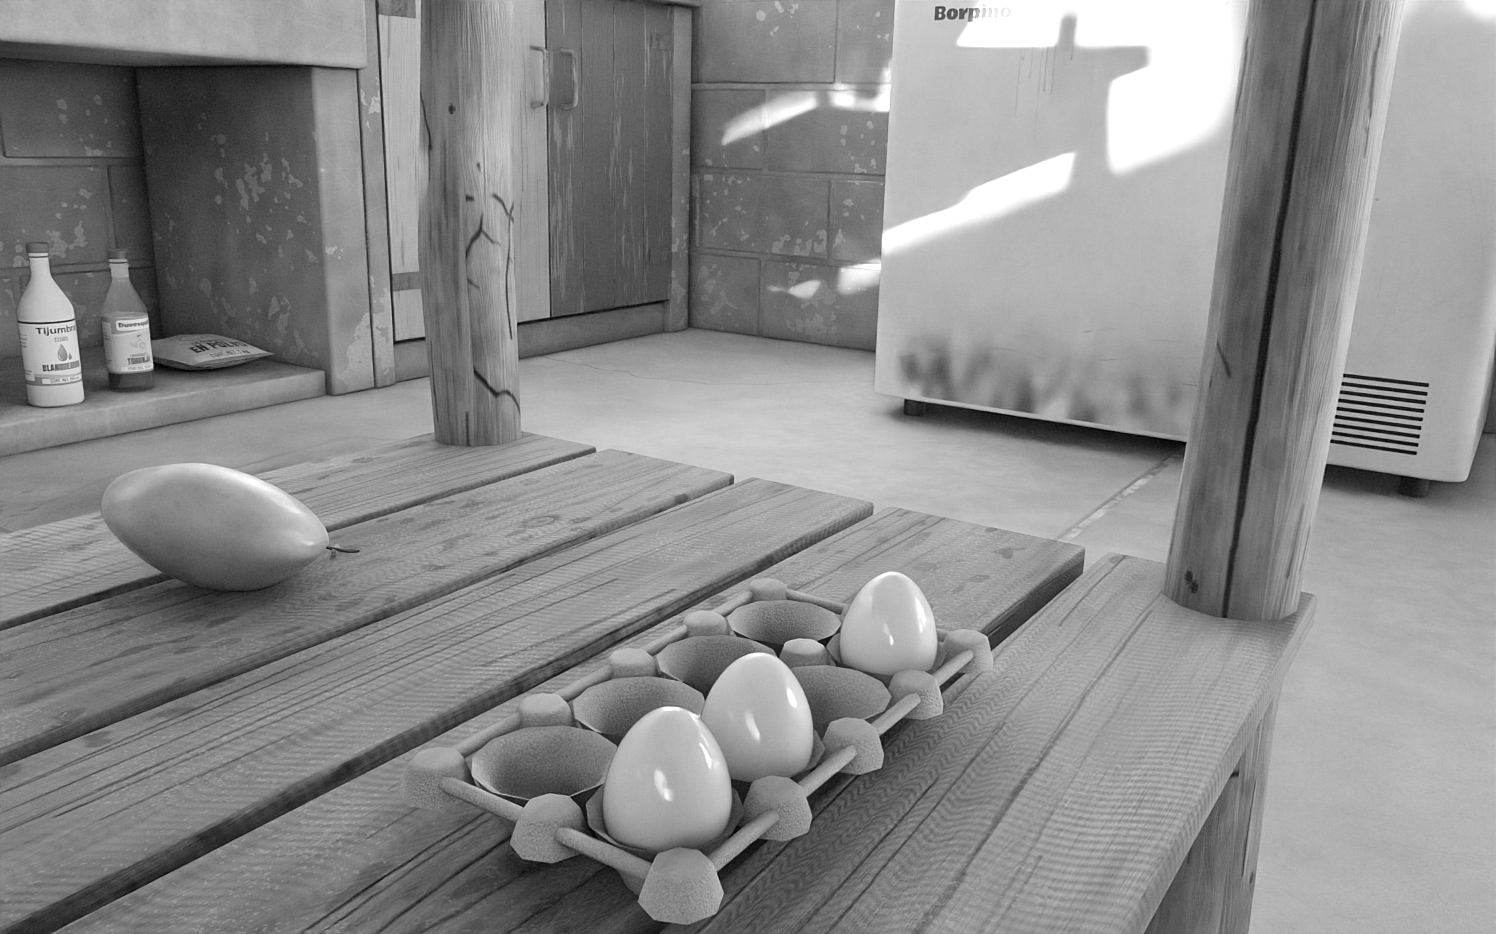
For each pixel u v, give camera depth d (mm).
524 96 2600
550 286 2772
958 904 388
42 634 569
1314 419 600
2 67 2269
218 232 2409
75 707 500
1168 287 1949
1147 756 487
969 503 1752
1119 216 1968
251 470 1811
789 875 401
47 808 427
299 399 2273
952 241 2137
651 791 369
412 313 2441
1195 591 640
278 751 470
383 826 421
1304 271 577
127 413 1996
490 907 379
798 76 2944
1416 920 825
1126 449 2093
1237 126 591
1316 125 561
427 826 422
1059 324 2061
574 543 736
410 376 2490
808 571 681
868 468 1923
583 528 745
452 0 848
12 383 2120
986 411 2358
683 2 2953
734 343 3049
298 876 391
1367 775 1017
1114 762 481
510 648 570
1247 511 615
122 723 488
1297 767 1026
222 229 2400
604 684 477
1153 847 423
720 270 3187
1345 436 1848
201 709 502
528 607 619
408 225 2395
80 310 2465
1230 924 681
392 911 375
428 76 870
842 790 454
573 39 2696
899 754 482
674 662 510
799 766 419
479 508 778
